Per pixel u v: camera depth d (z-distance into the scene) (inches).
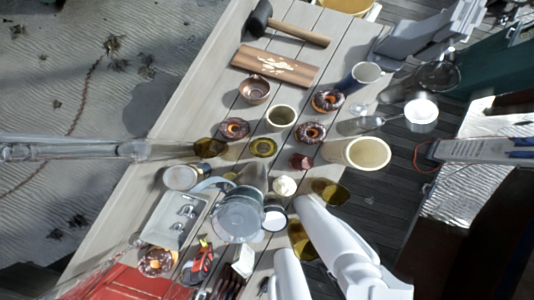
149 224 12.69
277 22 13.50
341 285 5.52
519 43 36.29
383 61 14.21
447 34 10.16
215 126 14.30
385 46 13.17
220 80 14.60
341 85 13.20
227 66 14.70
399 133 48.15
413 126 48.31
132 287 14.33
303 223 9.95
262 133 14.27
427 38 11.44
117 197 10.37
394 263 45.44
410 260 62.53
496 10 51.13
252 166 9.83
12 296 44.39
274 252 13.54
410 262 62.25
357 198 46.71
